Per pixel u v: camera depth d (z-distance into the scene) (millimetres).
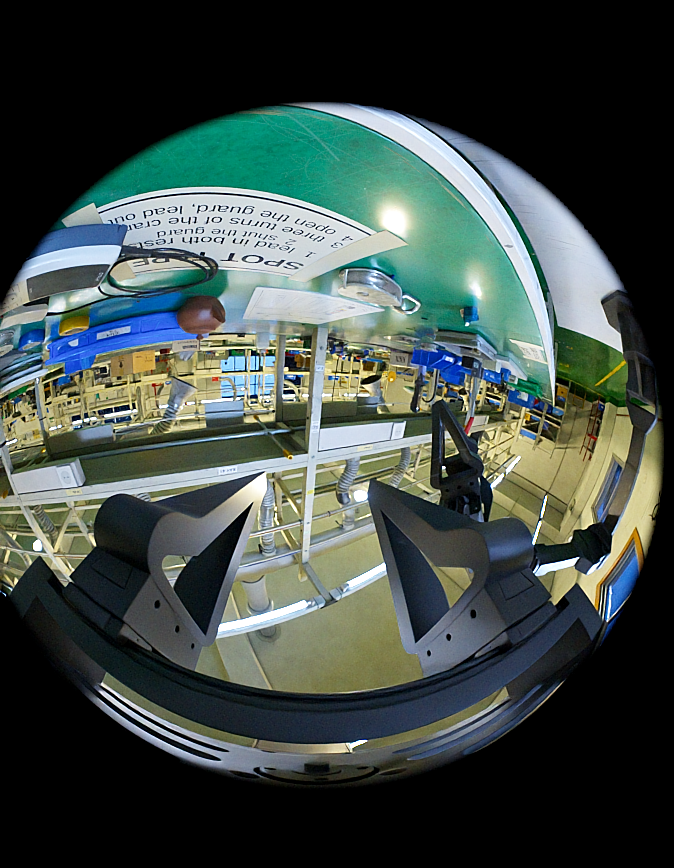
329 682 1195
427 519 57
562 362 1695
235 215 72
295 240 114
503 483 4901
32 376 152
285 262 158
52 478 332
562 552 148
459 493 169
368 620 1910
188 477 630
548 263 89
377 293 180
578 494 2090
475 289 133
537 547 169
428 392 6466
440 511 63
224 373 3705
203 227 77
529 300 96
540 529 2839
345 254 135
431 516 59
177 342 656
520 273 68
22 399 1316
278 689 1078
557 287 123
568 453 3152
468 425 697
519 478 4711
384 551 80
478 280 114
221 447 892
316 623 1874
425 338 525
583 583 647
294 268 174
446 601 55
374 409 1496
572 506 2152
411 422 1530
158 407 3625
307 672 1300
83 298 96
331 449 874
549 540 2531
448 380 1612
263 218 80
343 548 2991
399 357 1275
